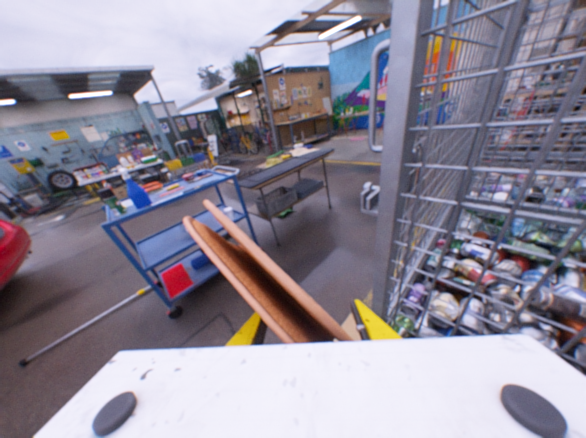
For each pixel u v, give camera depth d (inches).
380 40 214.96
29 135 265.46
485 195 56.63
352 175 133.77
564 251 8.22
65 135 287.09
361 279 57.91
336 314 49.95
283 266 68.73
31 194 266.76
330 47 255.65
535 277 26.23
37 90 214.65
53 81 196.74
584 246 29.64
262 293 3.29
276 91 220.12
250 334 3.10
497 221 37.20
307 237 81.07
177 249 54.66
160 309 61.94
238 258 4.53
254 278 3.86
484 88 28.99
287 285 2.91
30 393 46.66
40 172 280.36
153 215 136.78
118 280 79.07
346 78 258.87
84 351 53.85
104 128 313.02
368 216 86.38
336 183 126.50
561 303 21.26
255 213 81.00
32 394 46.37
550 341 20.47
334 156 186.24
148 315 60.72
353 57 241.47
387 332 2.79
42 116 270.59
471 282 27.37
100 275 84.50
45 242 129.75
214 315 56.35
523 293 25.39
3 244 75.59
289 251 75.30
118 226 56.71
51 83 196.23
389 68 9.21
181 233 62.71
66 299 74.63
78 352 53.92
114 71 191.55
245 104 454.87
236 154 304.65
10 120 254.04
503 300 23.64
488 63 26.47
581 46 116.37
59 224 158.43
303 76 240.71
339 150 203.49
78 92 260.07
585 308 20.67
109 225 41.29
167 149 315.43
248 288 3.16
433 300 26.96
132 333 56.09
